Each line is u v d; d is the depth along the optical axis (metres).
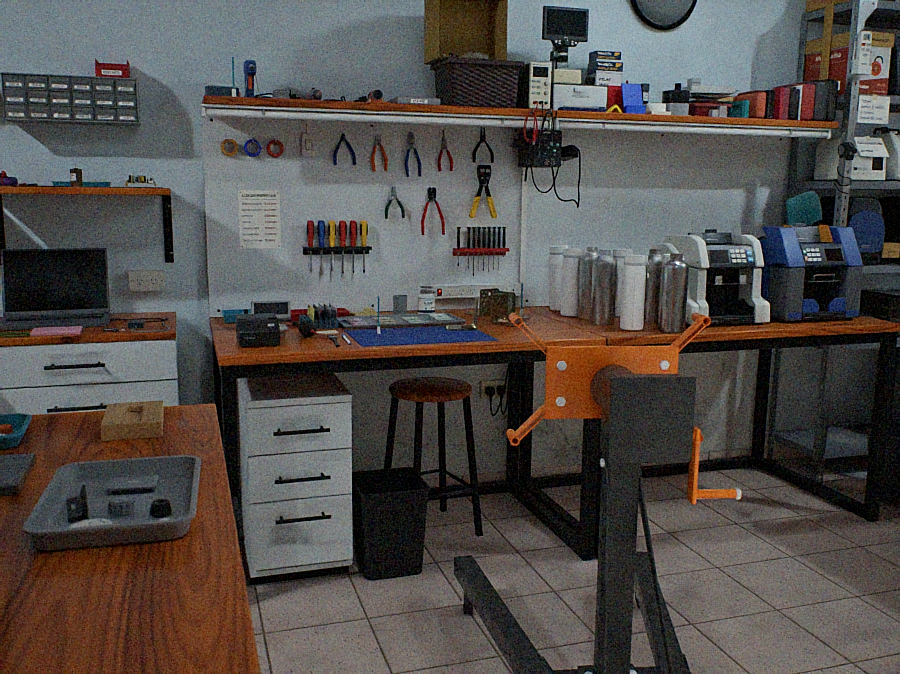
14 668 0.686
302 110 2.769
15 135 2.782
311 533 2.605
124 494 1.072
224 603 0.797
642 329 2.885
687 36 3.460
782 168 3.683
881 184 3.476
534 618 2.461
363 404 3.303
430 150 3.193
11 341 2.454
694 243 2.937
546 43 3.282
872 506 3.197
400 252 3.225
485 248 3.292
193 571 0.863
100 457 1.224
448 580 2.699
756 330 2.890
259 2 2.941
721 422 3.835
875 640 2.359
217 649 0.717
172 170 2.947
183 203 2.976
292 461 2.548
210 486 1.109
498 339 2.661
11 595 0.808
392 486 2.865
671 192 3.536
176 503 1.043
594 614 2.488
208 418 1.437
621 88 3.169
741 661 2.246
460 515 3.236
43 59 2.769
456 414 3.431
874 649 2.312
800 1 3.593
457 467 3.472
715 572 2.772
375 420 3.329
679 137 3.504
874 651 2.302
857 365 4.019
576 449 3.629
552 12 3.051
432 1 2.927
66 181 2.851
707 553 2.917
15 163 2.795
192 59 2.906
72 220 2.877
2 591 0.816
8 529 0.964
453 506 3.327
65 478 1.092
